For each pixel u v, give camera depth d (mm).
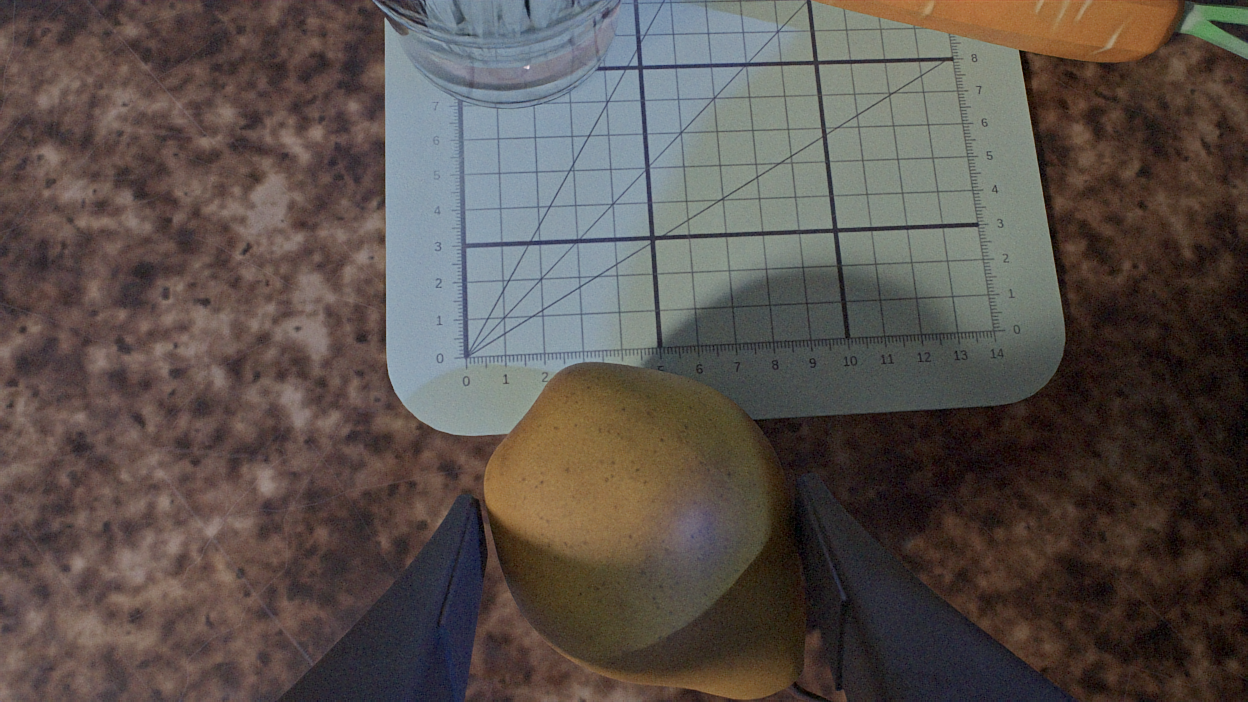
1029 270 237
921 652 132
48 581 208
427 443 220
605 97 240
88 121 232
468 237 229
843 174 239
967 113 245
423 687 135
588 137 237
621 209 233
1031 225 239
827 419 227
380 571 213
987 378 229
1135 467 230
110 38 237
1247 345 239
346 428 219
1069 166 247
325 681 133
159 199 229
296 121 236
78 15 238
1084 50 235
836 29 248
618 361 224
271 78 238
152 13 240
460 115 236
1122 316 238
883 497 224
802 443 226
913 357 229
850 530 162
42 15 238
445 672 148
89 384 218
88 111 233
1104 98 252
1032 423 230
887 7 228
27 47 235
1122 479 229
